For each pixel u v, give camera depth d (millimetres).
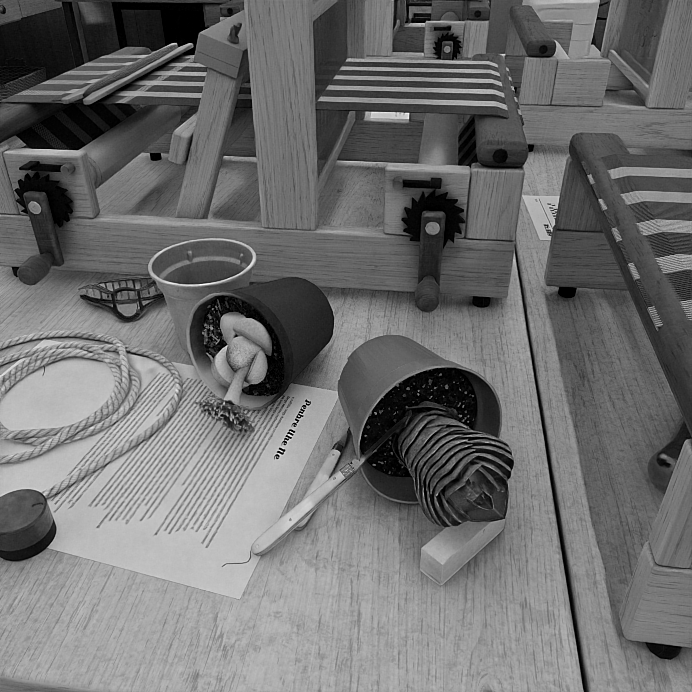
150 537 437
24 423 534
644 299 365
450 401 459
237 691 352
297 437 517
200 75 804
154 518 450
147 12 3458
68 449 508
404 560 421
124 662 366
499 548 428
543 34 1049
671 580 329
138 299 660
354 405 451
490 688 352
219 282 549
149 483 478
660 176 503
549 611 390
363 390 446
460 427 402
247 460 496
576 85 1029
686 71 996
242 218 876
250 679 357
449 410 425
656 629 351
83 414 543
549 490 470
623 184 494
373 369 453
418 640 375
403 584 406
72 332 636
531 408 545
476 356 608
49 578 412
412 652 369
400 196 626
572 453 500
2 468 491
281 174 631
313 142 611
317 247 668
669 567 326
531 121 1068
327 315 570
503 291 665
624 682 354
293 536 437
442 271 663
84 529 443
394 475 470
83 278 739
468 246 644
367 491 470
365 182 984
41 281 734
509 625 382
